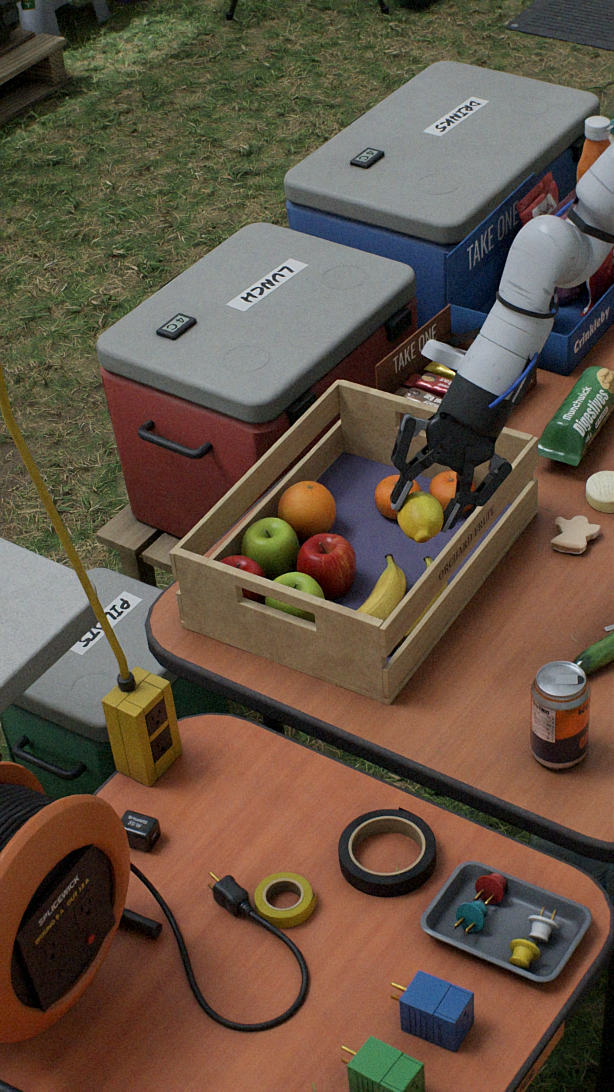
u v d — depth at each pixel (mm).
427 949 1815
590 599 2207
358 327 2859
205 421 2799
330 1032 1744
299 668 2145
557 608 2199
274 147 4762
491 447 1978
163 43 5355
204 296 2951
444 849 1917
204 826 1969
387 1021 1749
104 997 1796
